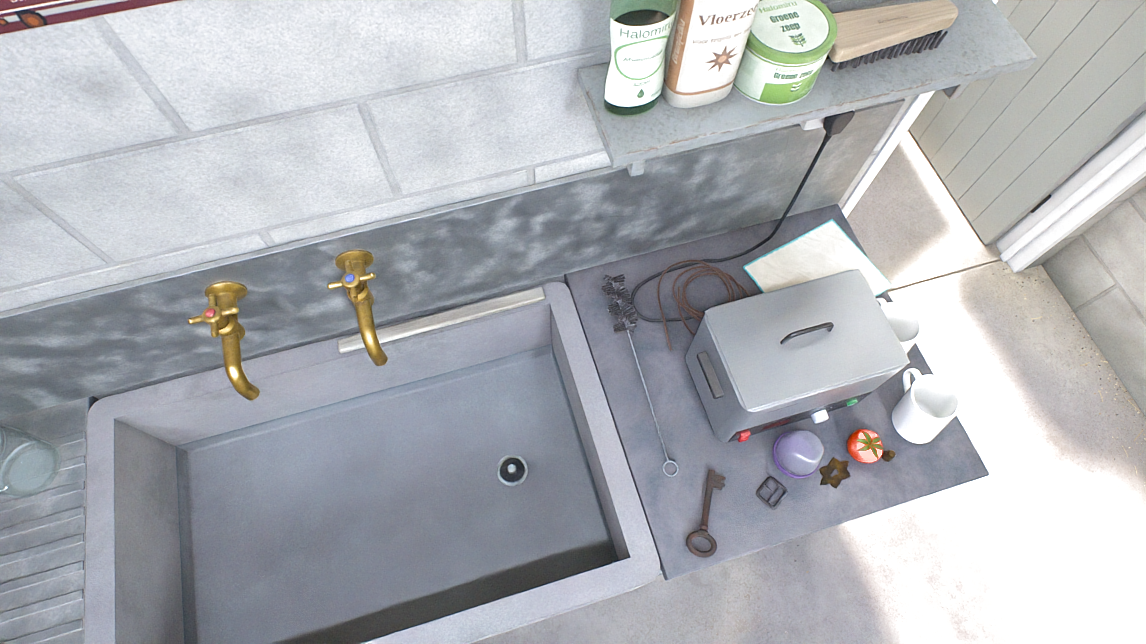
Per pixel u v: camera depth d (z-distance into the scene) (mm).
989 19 878
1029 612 1834
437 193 982
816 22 769
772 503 1116
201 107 729
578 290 1286
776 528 1099
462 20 727
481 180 987
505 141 922
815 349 1016
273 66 709
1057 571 1880
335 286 967
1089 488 1980
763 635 1805
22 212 786
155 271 951
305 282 1064
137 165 772
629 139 788
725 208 1253
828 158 1199
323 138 819
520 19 750
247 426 1375
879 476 1136
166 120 730
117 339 1053
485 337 1327
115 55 646
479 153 928
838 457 1150
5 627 1031
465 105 839
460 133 882
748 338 1023
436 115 840
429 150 893
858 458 1122
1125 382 2110
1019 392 2107
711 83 773
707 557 1079
